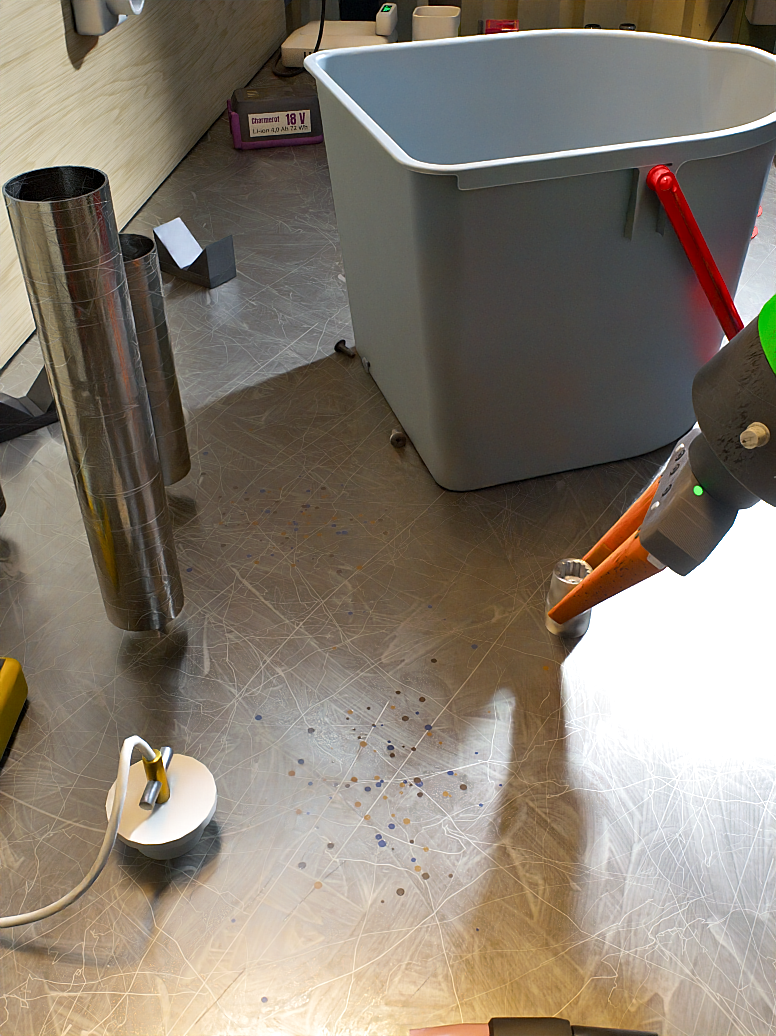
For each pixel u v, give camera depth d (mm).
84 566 741
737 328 764
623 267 717
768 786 583
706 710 628
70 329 526
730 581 720
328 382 941
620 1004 486
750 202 743
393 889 535
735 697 635
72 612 704
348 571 733
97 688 648
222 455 850
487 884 537
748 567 731
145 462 592
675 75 875
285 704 636
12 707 613
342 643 677
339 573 731
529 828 563
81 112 1091
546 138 937
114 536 609
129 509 599
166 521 630
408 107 887
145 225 1236
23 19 956
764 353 484
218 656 669
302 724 623
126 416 567
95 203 498
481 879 539
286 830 564
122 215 1220
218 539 764
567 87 912
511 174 637
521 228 672
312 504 796
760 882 535
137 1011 486
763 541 754
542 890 533
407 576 728
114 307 531
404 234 700
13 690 614
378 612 700
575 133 933
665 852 550
